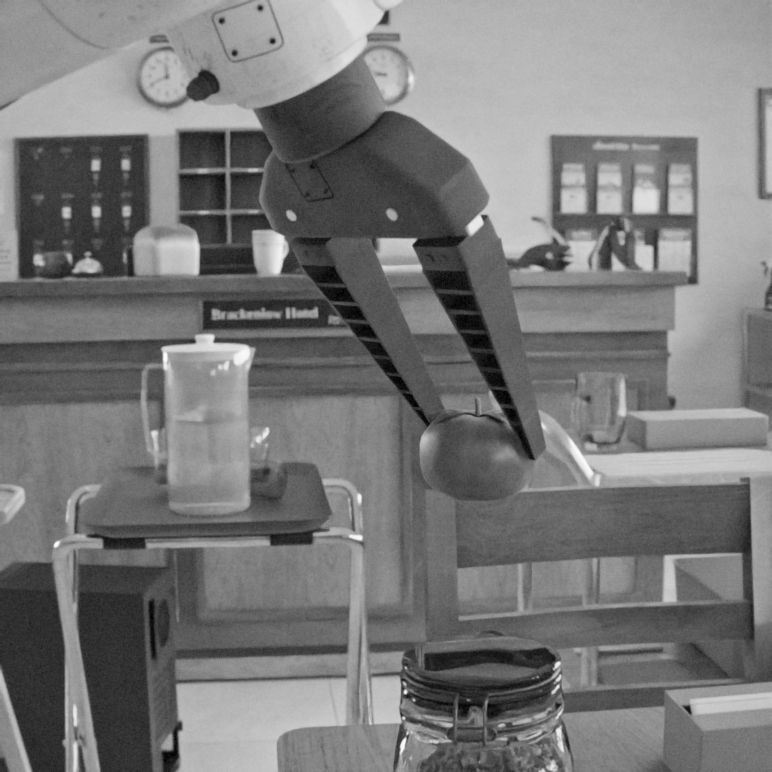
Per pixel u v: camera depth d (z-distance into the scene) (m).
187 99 5.375
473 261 0.556
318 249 0.621
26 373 3.364
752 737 0.952
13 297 3.311
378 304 0.640
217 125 5.406
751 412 2.286
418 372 0.662
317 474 2.131
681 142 5.613
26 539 3.404
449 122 5.510
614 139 5.580
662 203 5.631
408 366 0.657
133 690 2.672
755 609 1.457
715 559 2.312
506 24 5.493
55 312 3.327
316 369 3.446
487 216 0.560
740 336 5.745
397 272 3.410
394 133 0.548
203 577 3.457
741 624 1.465
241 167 5.425
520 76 5.523
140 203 5.385
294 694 3.423
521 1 5.490
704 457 2.083
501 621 1.433
